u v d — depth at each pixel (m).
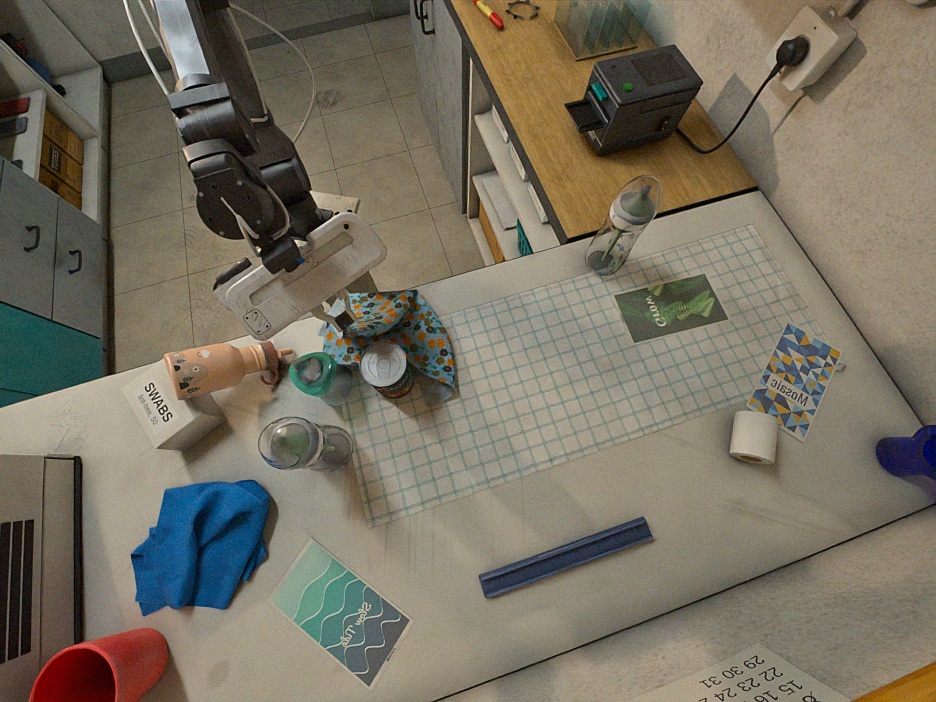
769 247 0.676
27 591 0.451
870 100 0.523
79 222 1.563
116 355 1.588
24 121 1.527
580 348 0.619
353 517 0.543
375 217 1.790
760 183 0.718
